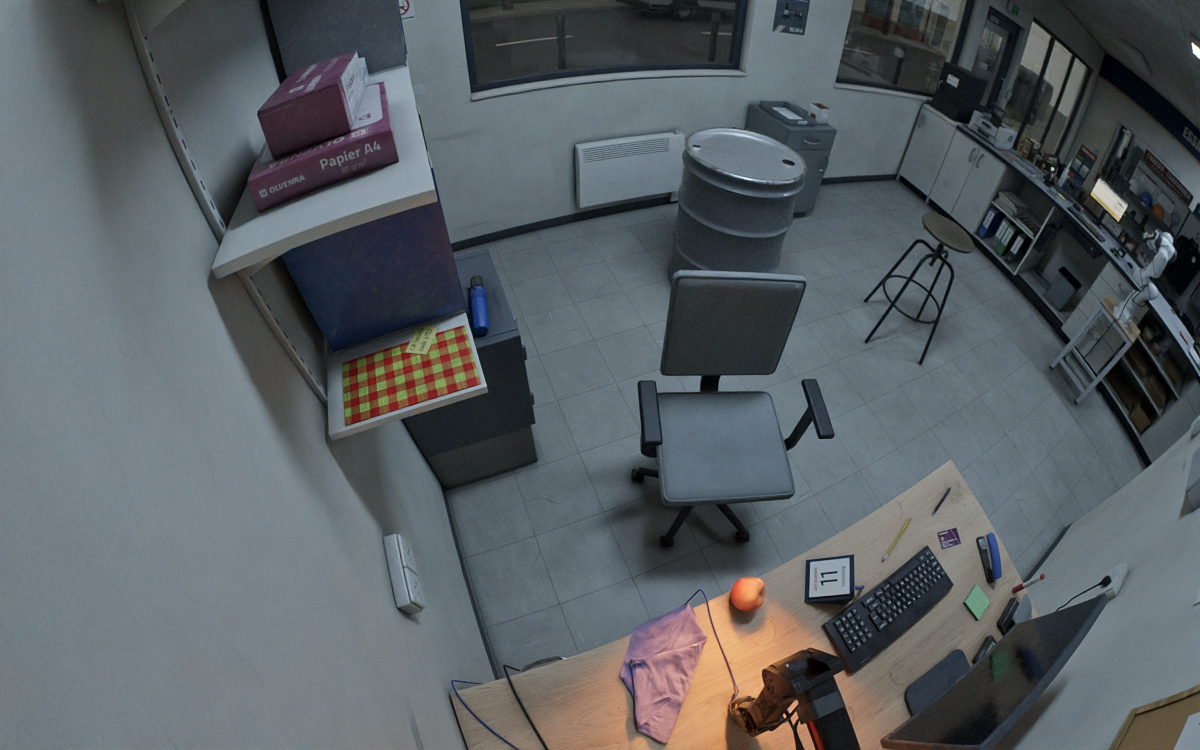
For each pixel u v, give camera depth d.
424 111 2.155
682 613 0.989
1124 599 0.600
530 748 0.807
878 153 3.485
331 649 0.490
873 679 0.850
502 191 2.743
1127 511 1.016
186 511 0.312
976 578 0.962
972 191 2.998
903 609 0.923
